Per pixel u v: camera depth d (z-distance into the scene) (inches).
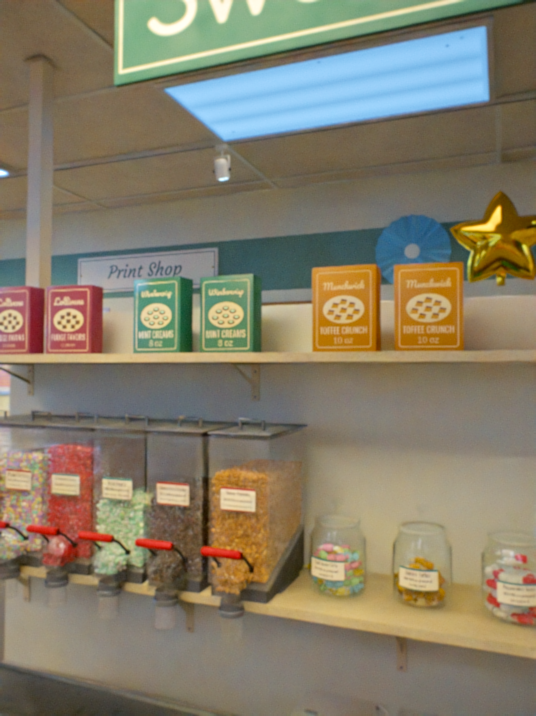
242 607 51.04
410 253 125.66
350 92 89.62
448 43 76.19
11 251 167.70
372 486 60.43
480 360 47.78
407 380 59.50
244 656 64.93
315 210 135.10
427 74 84.11
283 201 138.03
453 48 77.36
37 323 68.42
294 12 34.41
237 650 65.26
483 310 57.10
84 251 158.41
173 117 100.58
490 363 56.71
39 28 74.64
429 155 117.43
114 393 72.27
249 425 60.67
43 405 76.18
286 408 64.10
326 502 62.14
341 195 132.98
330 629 61.53
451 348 51.73
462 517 57.17
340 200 133.03
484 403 56.79
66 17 72.30
